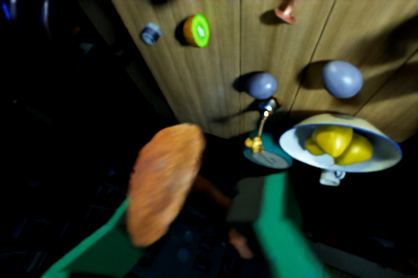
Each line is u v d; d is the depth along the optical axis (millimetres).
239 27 400
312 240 3818
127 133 2431
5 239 1875
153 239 52
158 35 475
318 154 582
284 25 364
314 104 520
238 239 70
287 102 549
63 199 2186
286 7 336
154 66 612
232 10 373
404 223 3198
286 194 55
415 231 3141
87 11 1622
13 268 1812
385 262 3368
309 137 589
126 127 2385
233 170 4372
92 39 1756
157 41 512
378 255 3404
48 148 1756
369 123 469
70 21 1491
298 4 326
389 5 287
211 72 547
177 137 61
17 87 1294
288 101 544
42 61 499
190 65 551
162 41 506
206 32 416
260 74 457
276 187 56
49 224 2063
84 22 1611
